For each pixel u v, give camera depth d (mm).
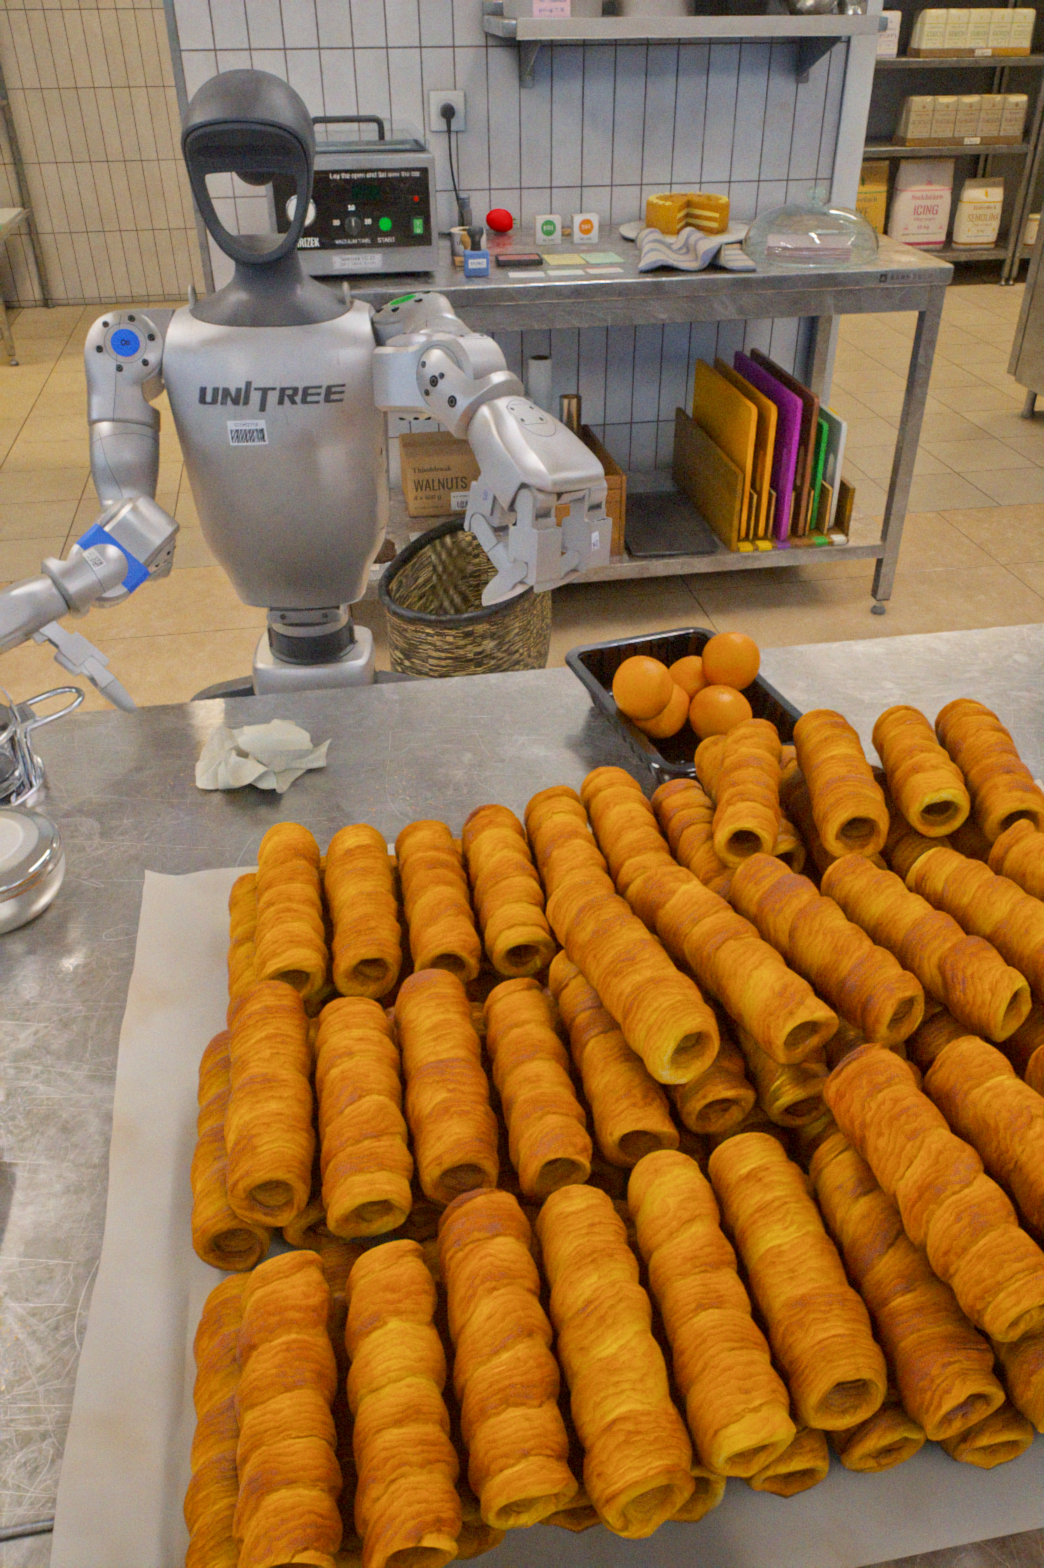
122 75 5489
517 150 2932
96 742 1021
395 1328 496
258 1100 594
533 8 2523
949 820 744
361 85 2797
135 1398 548
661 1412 470
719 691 981
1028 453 4134
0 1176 655
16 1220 632
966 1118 545
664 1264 525
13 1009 760
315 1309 507
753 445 2841
